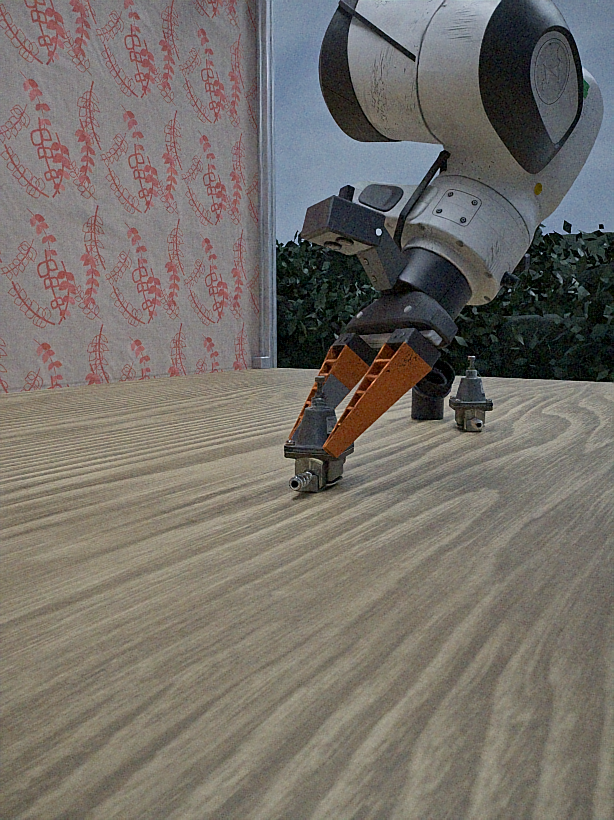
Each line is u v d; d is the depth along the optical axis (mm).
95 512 425
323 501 450
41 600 292
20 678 229
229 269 1537
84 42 1180
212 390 1141
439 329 453
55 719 206
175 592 301
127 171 1277
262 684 225
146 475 525
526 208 499
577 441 667
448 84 447
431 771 182
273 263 1623
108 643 254
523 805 169
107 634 261
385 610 282
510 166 484
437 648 250
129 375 1315
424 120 481
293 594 298
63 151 1160
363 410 459
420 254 497
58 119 1148
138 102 1288
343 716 207
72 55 1162
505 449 627
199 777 180
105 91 1223
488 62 427
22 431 729
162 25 1324
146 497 460
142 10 1280
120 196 1267
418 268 492
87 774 181
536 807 168
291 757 188
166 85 1343
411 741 195
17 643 254
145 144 1309
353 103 510
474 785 176
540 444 651
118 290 1279
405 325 477
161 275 1366
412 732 199
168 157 1360
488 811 167
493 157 482
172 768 183
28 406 936
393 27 472
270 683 226
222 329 1531
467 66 434
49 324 1160
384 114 499
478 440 673
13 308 1103
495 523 401
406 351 454
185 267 1421
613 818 165
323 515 418
